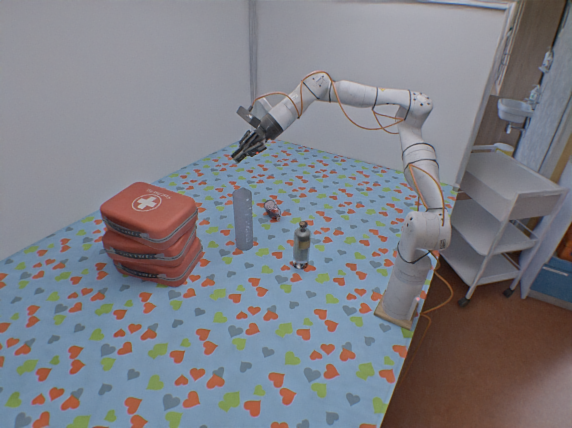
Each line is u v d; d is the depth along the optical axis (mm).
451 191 1577
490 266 2015
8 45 877
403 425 1355
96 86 1166
